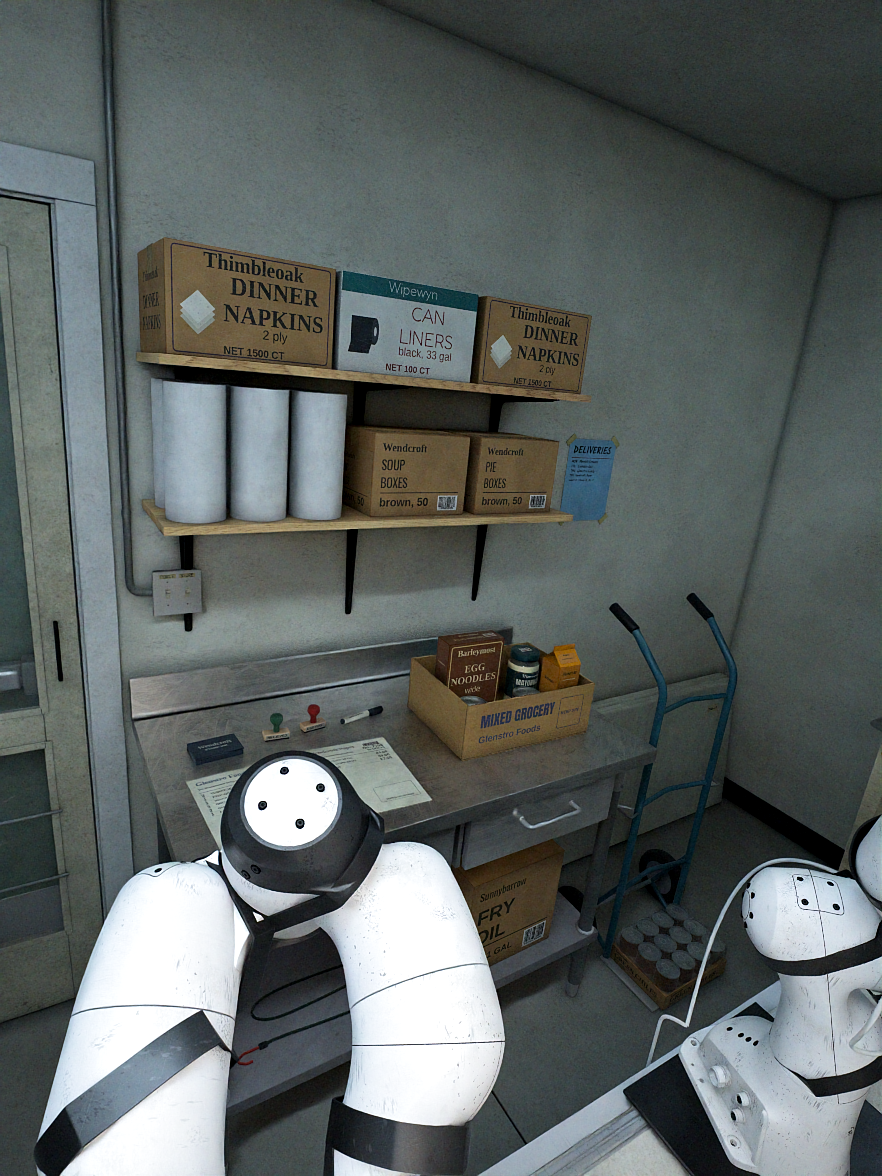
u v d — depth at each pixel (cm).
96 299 136.7
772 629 287.7
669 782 284.8
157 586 159.0
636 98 182.8
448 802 143.4
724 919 238.5
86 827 171.3
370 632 199.3
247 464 138.3
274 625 182.1
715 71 163.3
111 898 179.8
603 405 220.1
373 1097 43.2
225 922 48.1
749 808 303.8
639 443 234.3
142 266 132.6
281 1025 157.1
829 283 255.0
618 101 185.8
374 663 198.4
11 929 180.0
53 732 159.8
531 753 166.1
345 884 47.3
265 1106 163.0
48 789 174.1
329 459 146.1
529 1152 80.6
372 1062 44.0
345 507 166.7
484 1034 44.7
